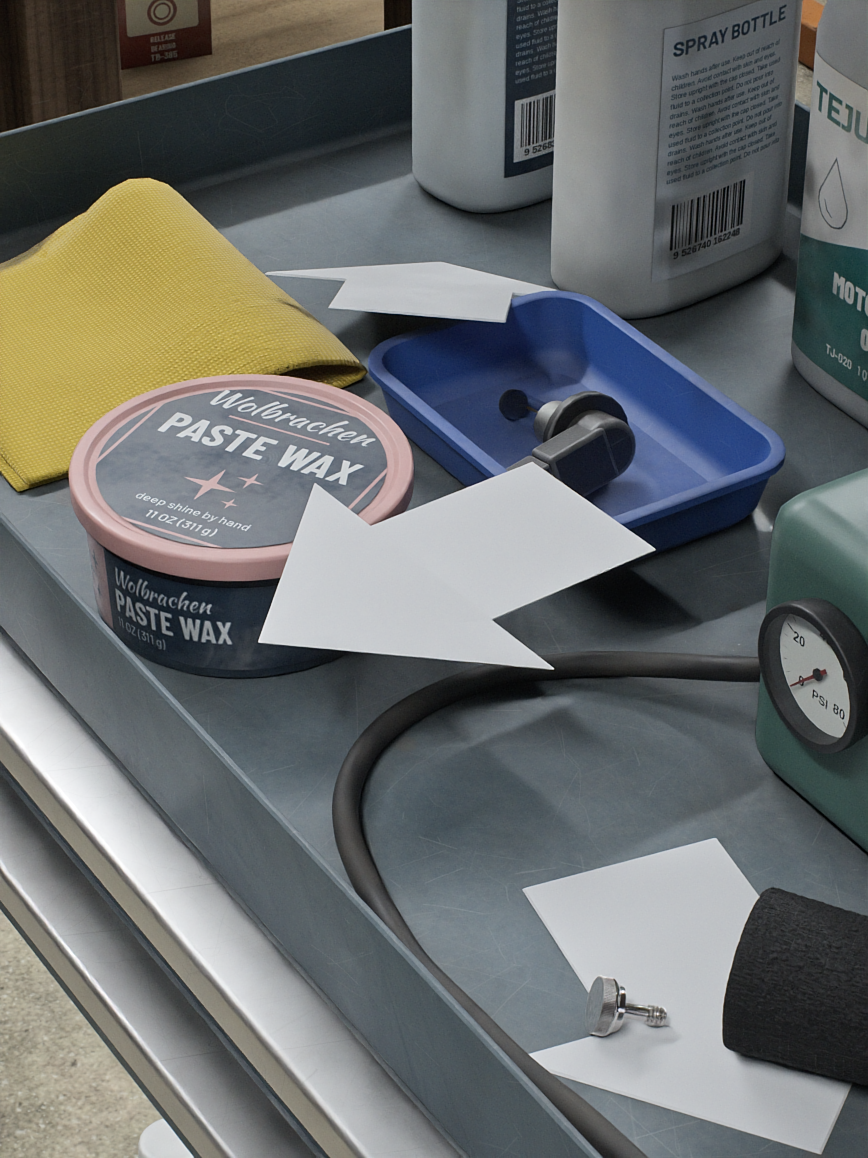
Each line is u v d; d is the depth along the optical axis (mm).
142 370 1193
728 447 1142
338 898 885
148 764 988
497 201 1320
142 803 1007
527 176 1319
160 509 1037
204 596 1025
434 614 983
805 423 1186
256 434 1077
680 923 942
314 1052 910
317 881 895
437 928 941
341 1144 884
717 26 1186
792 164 1324
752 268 1271
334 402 1096
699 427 1155
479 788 998
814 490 949
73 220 1286
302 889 907
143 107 1313
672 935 937
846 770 953
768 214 1262
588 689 1043
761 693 985
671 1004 912
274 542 1021
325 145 1378
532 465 1058
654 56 1178
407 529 1025
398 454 1064
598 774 1004
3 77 2526
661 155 1205
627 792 997
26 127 1286
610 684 1045
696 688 1044
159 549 1015
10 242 1306
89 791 1012
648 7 1166
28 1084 2020
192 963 946
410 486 1052
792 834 979
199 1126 991
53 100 2506
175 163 1337
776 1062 879
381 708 1034
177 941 953
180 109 1324
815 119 1147
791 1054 869
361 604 988
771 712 981
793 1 1212
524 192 1323
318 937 908
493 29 1272
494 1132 841
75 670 1021
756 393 1204
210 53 2781
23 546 1027
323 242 1306
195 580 1022
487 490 1045
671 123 1198
